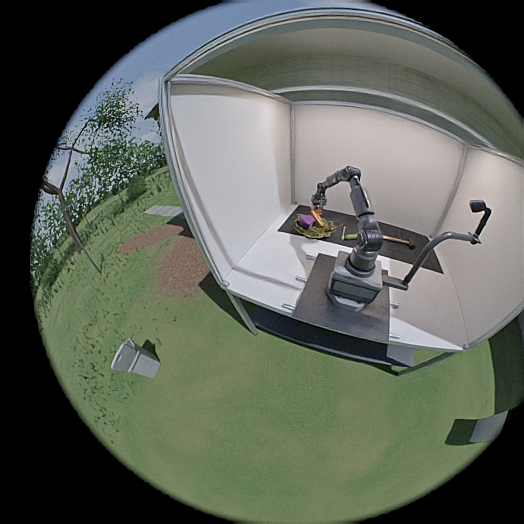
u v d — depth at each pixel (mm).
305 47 409
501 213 323
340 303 650
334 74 625
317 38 287
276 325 1223
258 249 1014
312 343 1112
